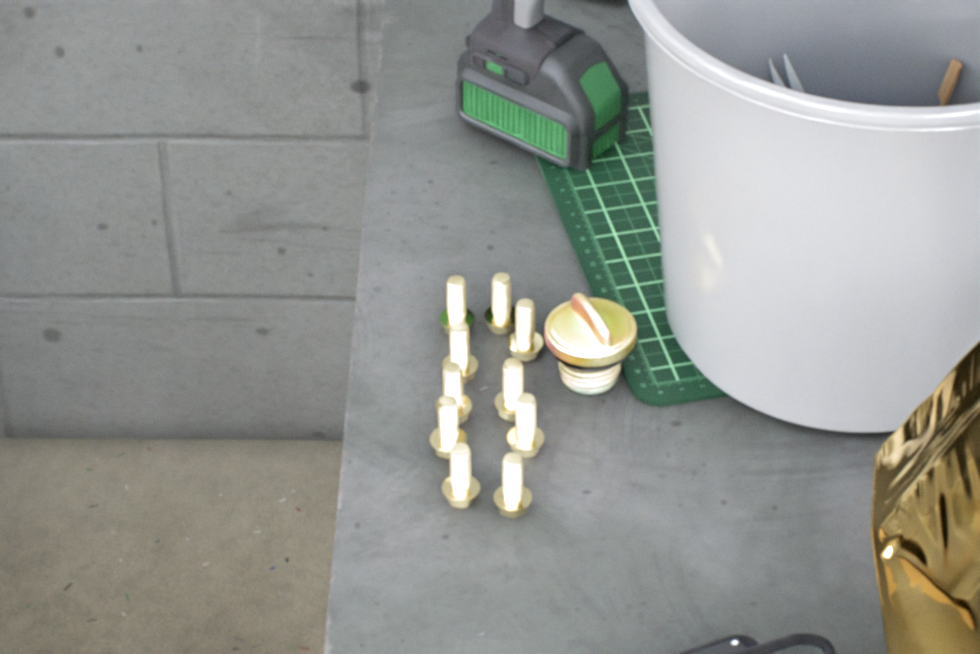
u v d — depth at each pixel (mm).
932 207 1267
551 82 1558
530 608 1299
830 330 1336
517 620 1292
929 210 1268
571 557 1327
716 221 1328
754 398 1399
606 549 1332
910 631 1203
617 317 1418
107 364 2575
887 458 1134
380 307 1487
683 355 1448
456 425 1376
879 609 1297
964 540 1210
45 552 2514
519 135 1597
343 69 2330
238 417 2621
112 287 2508
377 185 1579
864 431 1396
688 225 1356
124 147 2393
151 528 2540
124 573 2492
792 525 1345
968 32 1461
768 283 1330
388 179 1584
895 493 1157
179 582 2482
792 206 1282
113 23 2300
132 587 2477
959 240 1289
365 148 2390
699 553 1329
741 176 1290
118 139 2387
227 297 2514
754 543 1334
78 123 2375
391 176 1587
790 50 1490
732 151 1283
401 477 1375
